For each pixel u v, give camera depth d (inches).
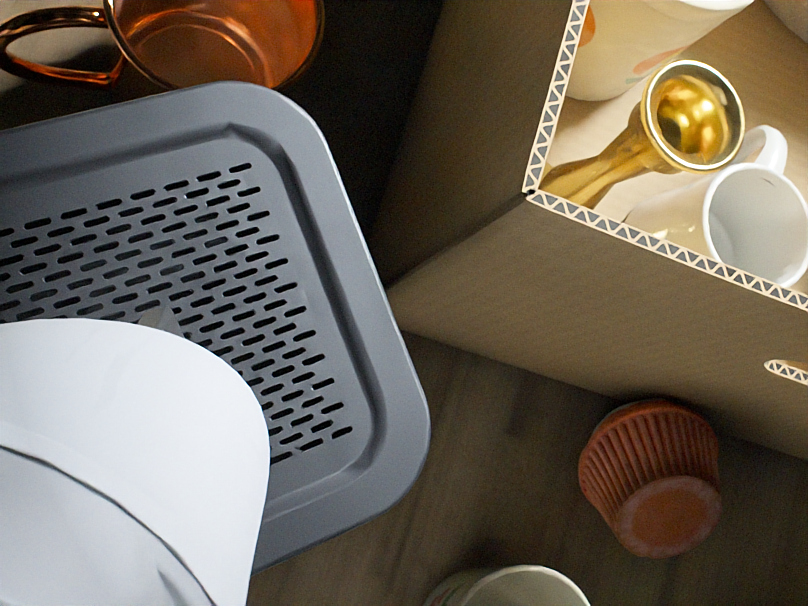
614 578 22.75
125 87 18.50
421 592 20.91
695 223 21.38
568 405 23.12
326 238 13.23
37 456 4.16
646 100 15.27
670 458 20.61
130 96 18.62
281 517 12.32
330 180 13.40
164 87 16.87
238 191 12.98
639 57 22.13
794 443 23.81
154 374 5.59
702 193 21.55
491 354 21.92
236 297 12.73
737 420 22.79
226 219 12.85
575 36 13.98
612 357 19.88
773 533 24.72
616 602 22.66
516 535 22.00
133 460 4.84
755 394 20.23
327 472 12.76
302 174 13.26
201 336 12.48
